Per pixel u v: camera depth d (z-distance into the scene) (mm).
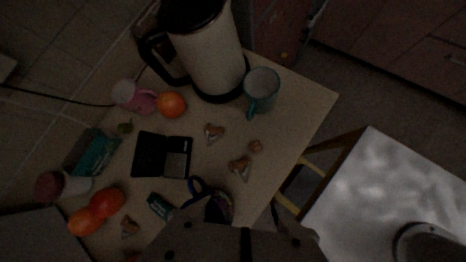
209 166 389
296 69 1357
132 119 469
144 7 422
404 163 297
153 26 379
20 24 267
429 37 797
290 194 862
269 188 351
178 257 91
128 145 451
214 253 96
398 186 291
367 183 303
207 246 102
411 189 285
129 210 405
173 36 240
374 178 302
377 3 820
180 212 144
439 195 274
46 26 295
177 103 380
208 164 391
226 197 305
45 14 285
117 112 488
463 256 193
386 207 287
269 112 390
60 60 342
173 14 226
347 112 1194
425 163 290
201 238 109
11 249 300
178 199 386
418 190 283
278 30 575
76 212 360
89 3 328
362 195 300
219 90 371
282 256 98
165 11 232
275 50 680
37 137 383
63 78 364
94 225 365
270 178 355
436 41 792
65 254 354
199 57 270
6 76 268
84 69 390
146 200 391
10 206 402
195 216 140
